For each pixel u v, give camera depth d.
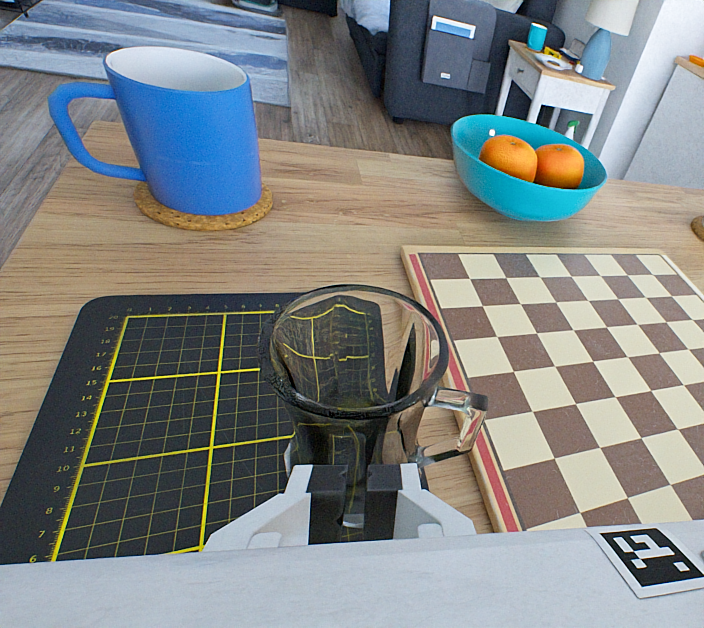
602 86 2.022
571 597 0.078
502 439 0.258
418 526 0.103
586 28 2.264
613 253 0.457
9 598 0.062
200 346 0.259
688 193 0.685
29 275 0.265
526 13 2.373
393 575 0.077
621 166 2.328
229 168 0.318
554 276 0.396
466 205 0.468
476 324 0.323
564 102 2.035
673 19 1.850
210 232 0.333
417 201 0.447
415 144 2.308
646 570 0.087
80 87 0.268
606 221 0.533
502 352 0.310
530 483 0.243
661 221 0.578
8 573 0.067
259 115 2.074
